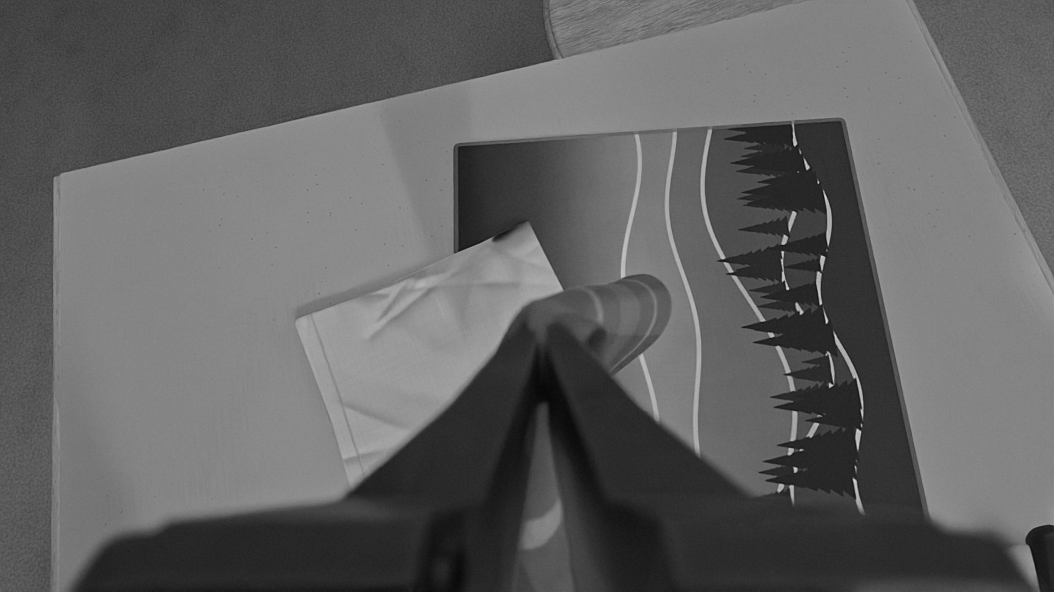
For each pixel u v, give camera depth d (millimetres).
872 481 432
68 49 1720
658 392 459
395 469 77
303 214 522
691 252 489
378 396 466
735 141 514
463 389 96
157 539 50
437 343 476
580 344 110
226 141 548
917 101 516
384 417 461
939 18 1571
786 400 452
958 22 1564
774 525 50
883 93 520
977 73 1520
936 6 1581
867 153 505
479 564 73
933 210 488
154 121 1634
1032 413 440
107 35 1725
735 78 533
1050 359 450
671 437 83
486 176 520
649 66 542
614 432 84
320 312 488
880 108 516
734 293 477
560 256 495
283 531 51
